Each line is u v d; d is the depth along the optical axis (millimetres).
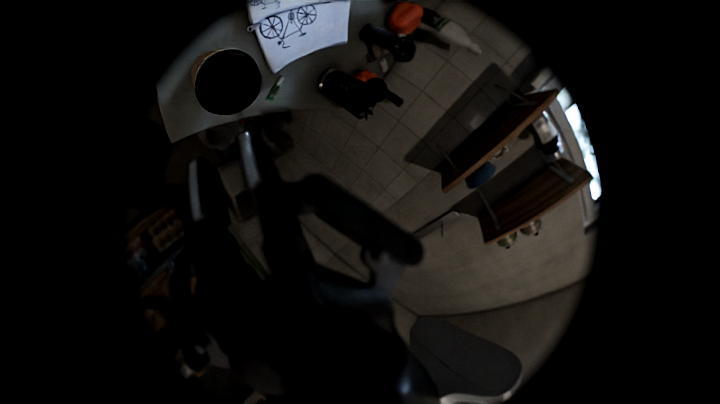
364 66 289
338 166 769
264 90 168
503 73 200
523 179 347
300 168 930
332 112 592
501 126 267
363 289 50
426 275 942
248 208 1143
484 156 282
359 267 1340
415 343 77
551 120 188
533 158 287
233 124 567
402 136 523
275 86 177
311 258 68
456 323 978
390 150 583
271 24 74
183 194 644
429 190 605
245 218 1091
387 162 623
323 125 657
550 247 355
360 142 626
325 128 663
